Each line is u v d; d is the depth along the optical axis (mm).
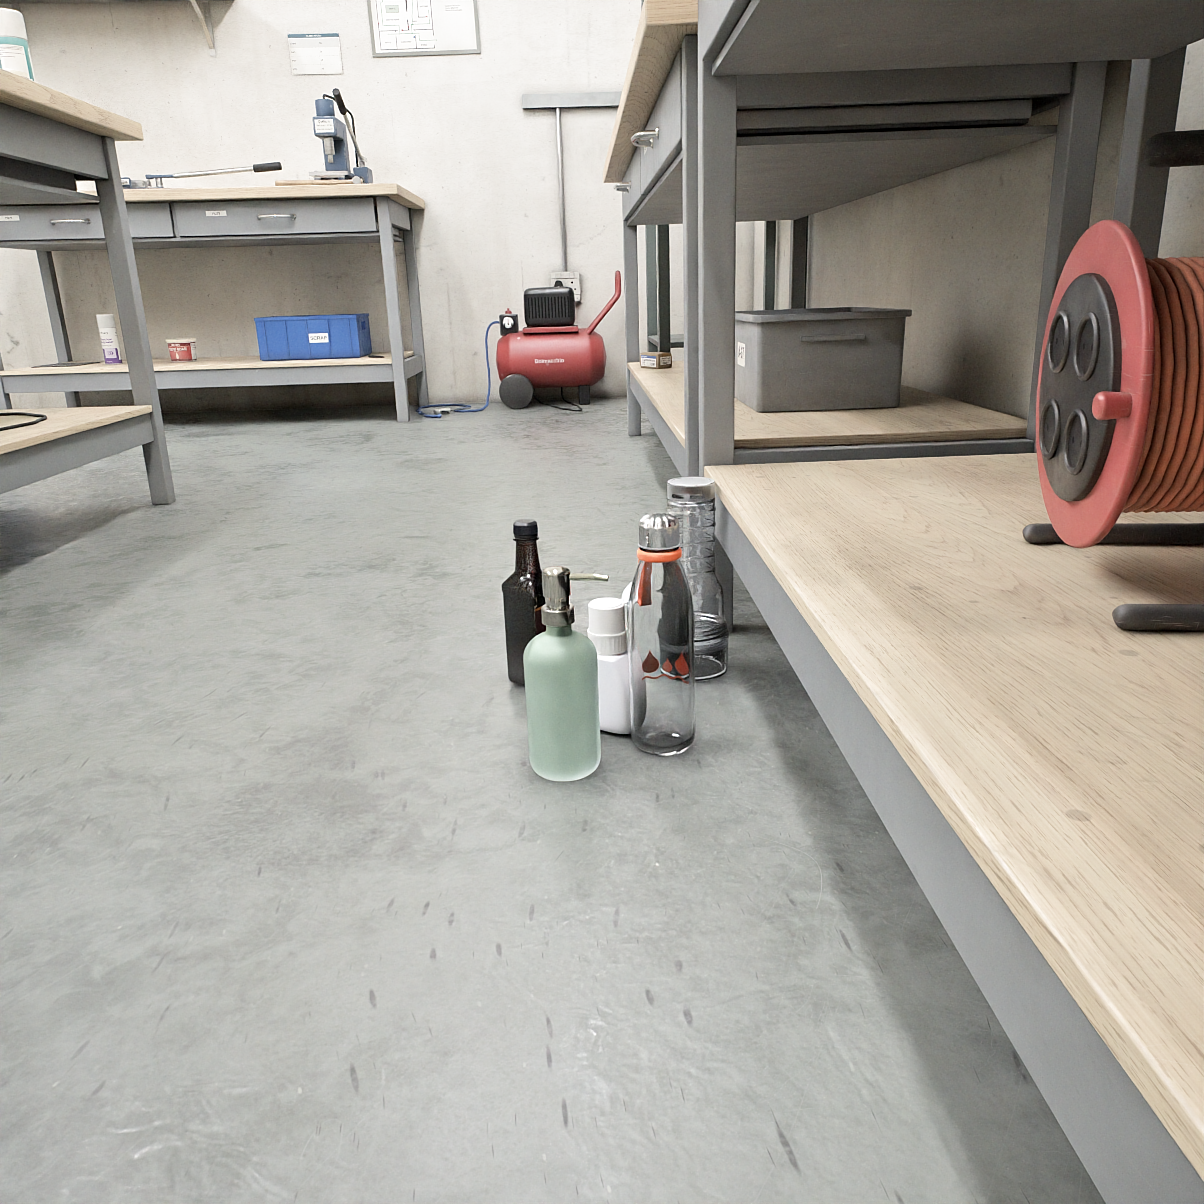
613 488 2503
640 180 2319
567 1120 601
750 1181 557
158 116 4206
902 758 565
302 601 1650
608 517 2186
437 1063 649
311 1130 601
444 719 1172
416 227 4361
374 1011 698
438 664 1347
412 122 4239
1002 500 1083
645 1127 595
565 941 765
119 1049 673
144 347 2383
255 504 2452
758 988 707
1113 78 1482
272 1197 558
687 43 1375
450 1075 639
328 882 853
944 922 509
